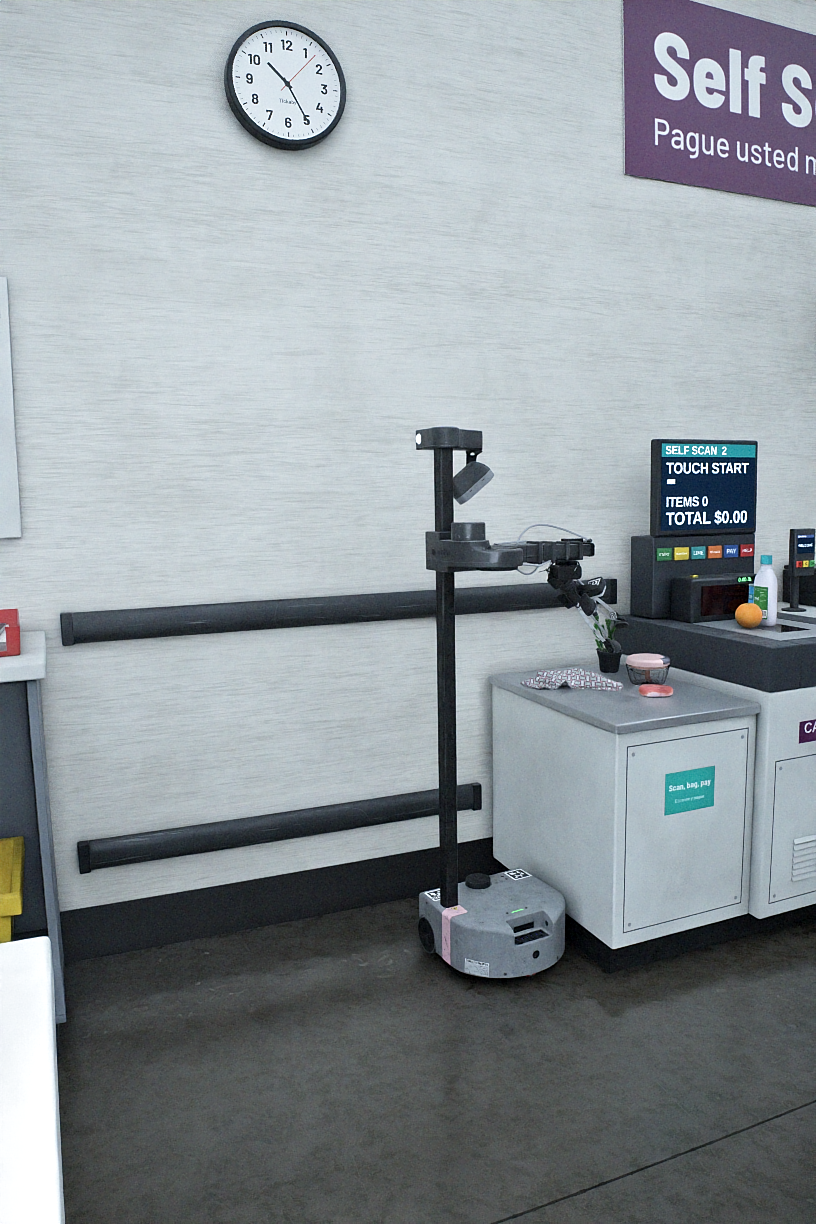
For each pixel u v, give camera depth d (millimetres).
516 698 2633
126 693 2376
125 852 2391
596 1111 1770
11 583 2236
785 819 2368
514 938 2232
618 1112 1765
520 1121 1748
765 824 2342
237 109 2282
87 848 2350
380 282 2520
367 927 2579
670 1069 1896
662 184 2844
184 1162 1644
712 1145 1659
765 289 3049
